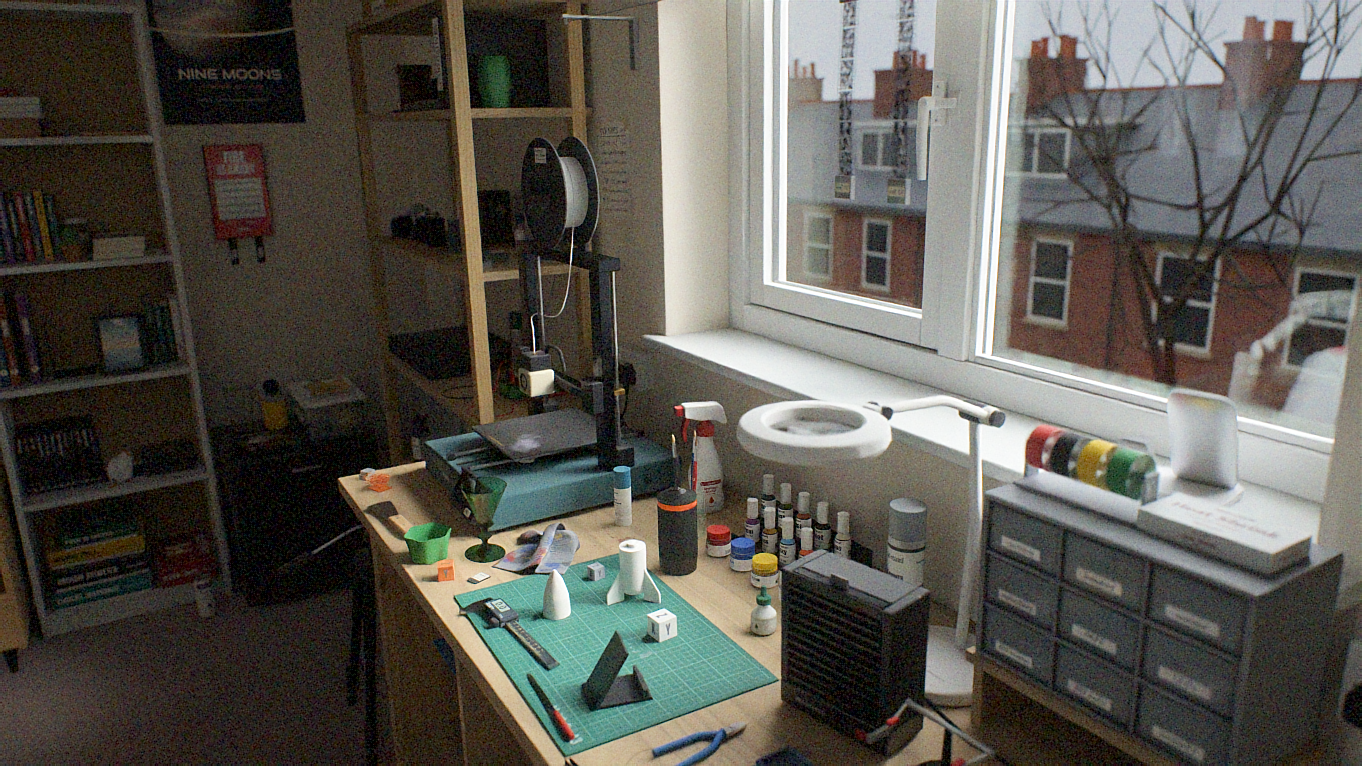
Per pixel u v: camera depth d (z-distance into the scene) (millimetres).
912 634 1067
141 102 2898
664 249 1988
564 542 1603
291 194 3203
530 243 1926
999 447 1316
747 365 1781
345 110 3236
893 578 1108
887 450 1490
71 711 2490
